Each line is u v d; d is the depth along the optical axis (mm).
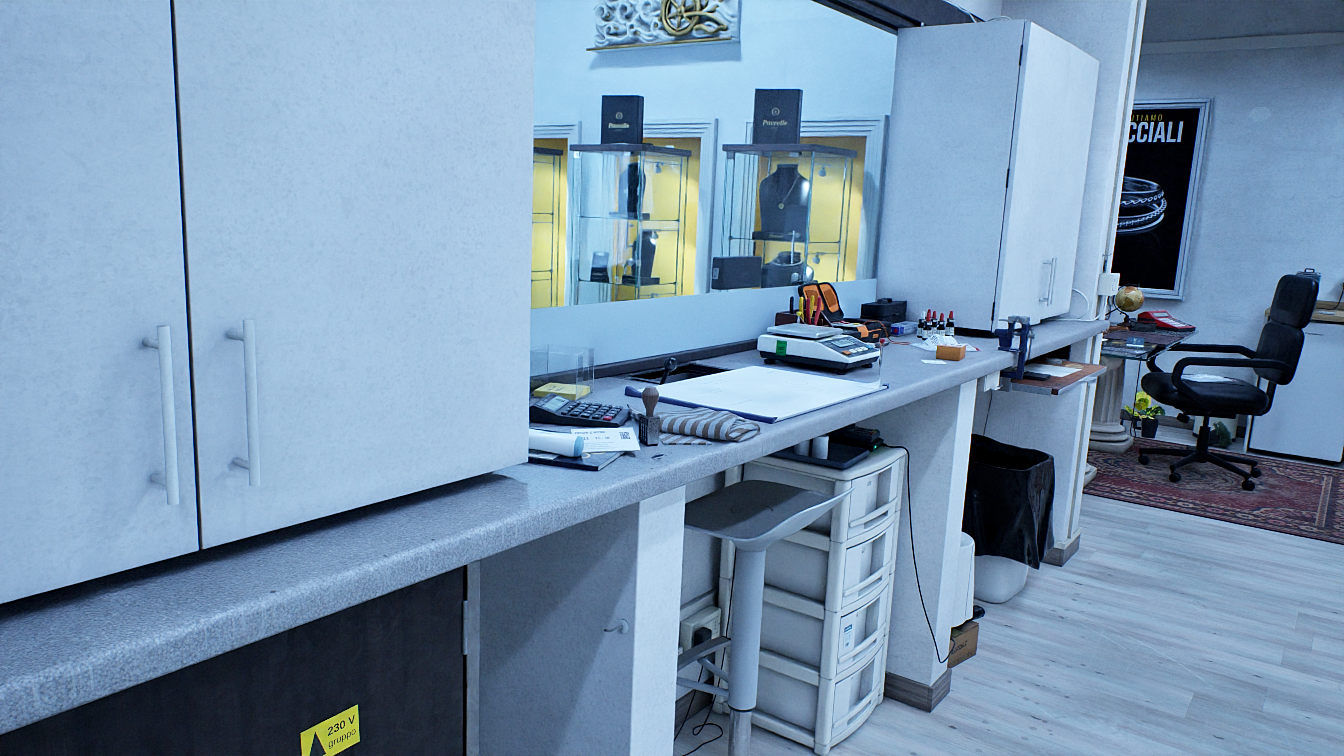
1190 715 2734
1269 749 2575
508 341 1238
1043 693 2823
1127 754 2519
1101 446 5815
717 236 4724
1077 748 2537
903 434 2638
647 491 1358
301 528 1073
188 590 897
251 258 937
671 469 1401
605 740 1522
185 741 887
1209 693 2868
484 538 1106
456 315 1160
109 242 829
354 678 1036
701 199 4727
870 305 3003
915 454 2624
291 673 970
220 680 907
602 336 2082
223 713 915
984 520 3362
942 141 3017
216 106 887
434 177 1103
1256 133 6136
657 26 4694
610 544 1462
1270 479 5333
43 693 740
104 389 844
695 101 4701
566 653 1550
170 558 972
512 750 1660
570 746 1572
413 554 1025
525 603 1593
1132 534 4303
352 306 1038
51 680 744
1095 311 3727
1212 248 6360
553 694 1580
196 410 914
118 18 810
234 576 934
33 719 737
